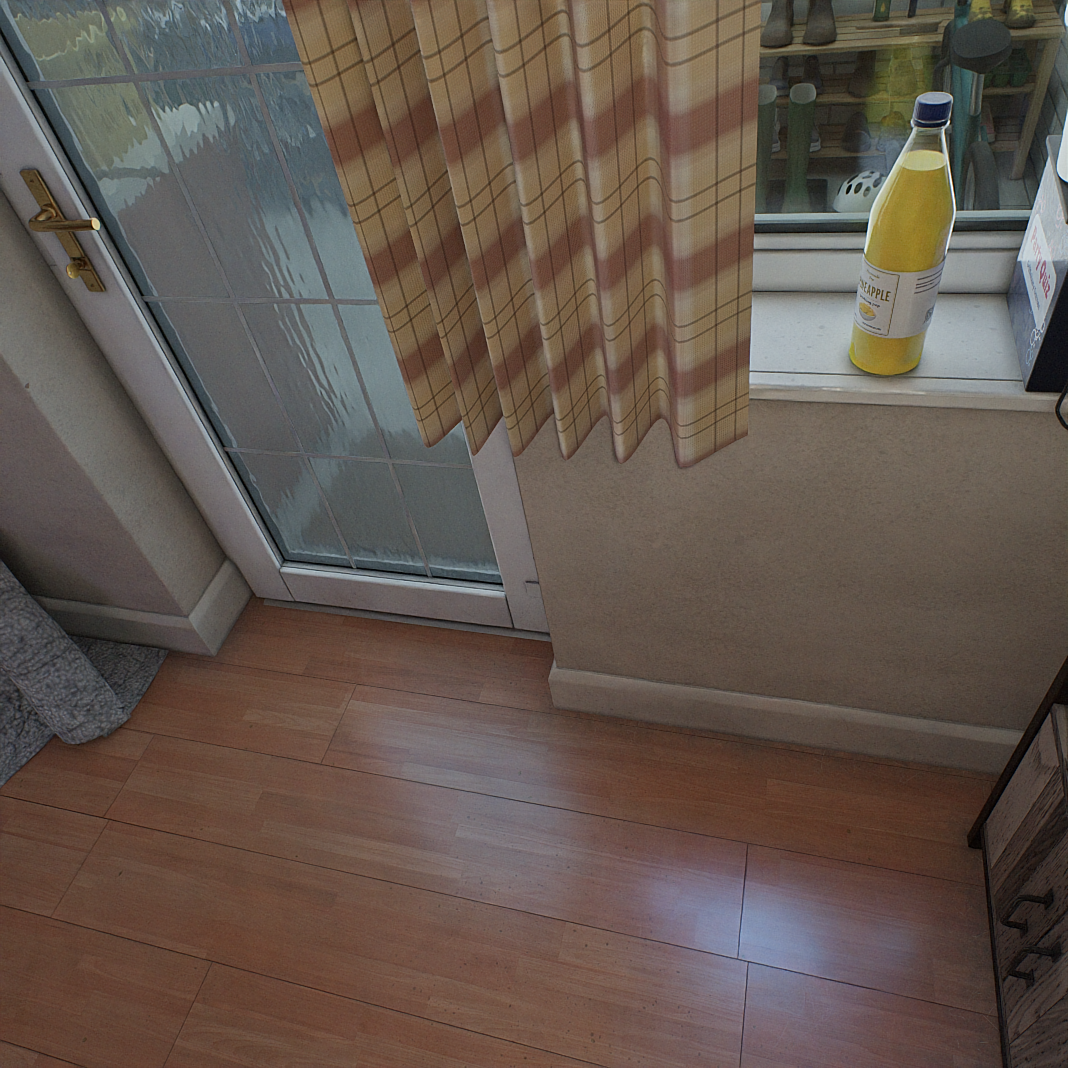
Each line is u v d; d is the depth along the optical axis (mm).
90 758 1842
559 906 1483
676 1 657
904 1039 1275
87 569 1864
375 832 1628
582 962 1415
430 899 1524
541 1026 1358
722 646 1481
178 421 1655
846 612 1332
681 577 1371
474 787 1663
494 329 950
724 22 695
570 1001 1377
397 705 1822
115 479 1660
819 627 1376
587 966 1409
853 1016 1305
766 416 1091
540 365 1070
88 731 1822
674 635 1493
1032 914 1112
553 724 1735
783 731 1604
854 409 1049
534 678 1819
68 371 1527
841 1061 1268
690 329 886
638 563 1372
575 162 864
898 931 1378
